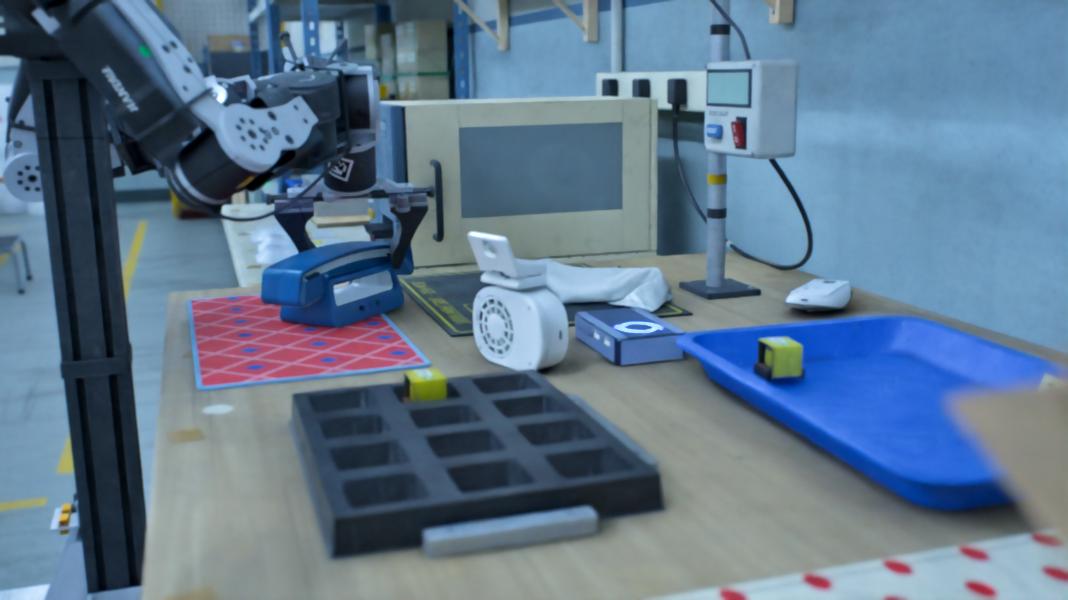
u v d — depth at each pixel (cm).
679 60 175.9
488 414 76.4
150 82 85.0
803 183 143.0
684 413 83.1
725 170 124.7
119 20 84.4
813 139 139.8
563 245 165.9
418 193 116.1
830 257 138.2
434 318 116.1
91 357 104.5
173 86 85.6
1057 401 24.5
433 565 58.1
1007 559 57.3
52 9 83.6
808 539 60.5
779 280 134.7
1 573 236.3
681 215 179.9
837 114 134.2
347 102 106.9
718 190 124.9
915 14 118.4
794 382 90.1
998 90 107.2
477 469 66.8
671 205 183.3
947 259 116.6
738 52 156.9
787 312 117.0
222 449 77.0
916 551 58.7
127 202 949.3
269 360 99.9
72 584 108.1
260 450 76.6
